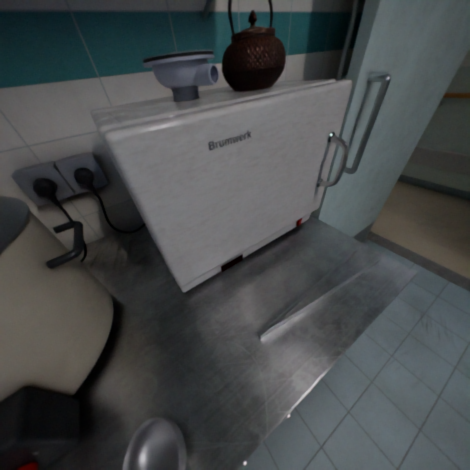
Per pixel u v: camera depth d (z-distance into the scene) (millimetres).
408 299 1232
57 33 358
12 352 206
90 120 446
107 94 439
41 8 335
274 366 300
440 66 794
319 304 368
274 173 332
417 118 940
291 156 334
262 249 494
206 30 478
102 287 382
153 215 246
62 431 228
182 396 283
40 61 364
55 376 252
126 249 548
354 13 634
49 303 242
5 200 277
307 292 371
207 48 499
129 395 290
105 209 566
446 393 885
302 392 273
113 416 274
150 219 247
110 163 512
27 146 412
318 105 306
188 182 249
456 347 1014
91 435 261
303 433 836
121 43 409
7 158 405
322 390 938
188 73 280
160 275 462
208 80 280
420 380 930
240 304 384
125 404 283
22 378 219
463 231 1621
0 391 204
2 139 388
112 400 288
